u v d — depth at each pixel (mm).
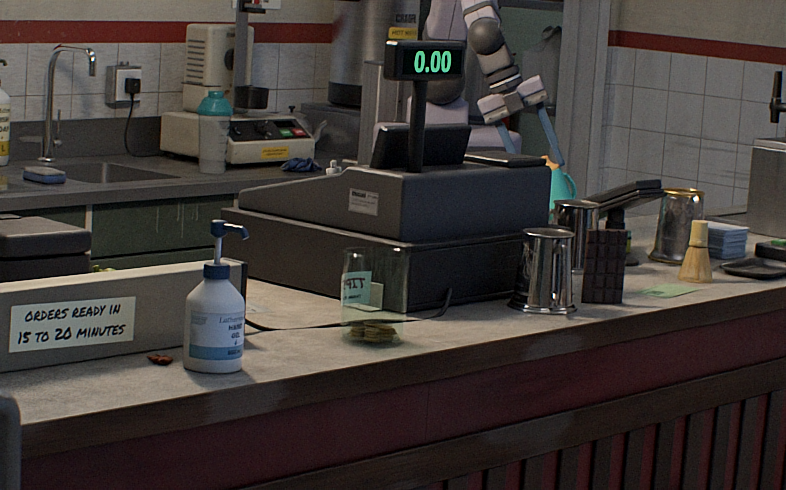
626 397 2981
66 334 2296
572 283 3132
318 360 2428
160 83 5041
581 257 3221
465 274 2861
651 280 3213
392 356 2481
